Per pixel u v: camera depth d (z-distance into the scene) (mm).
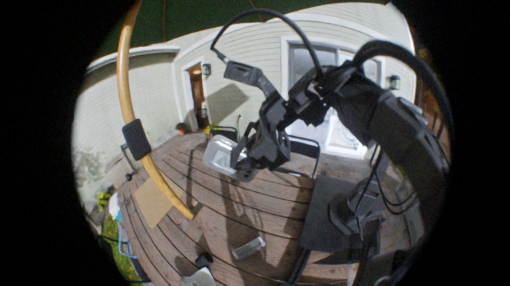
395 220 452
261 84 126
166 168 611
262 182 549
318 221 311
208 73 1908
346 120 101
